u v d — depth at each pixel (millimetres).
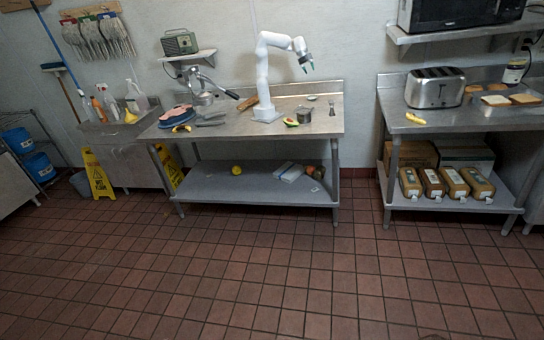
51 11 2330
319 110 1958
